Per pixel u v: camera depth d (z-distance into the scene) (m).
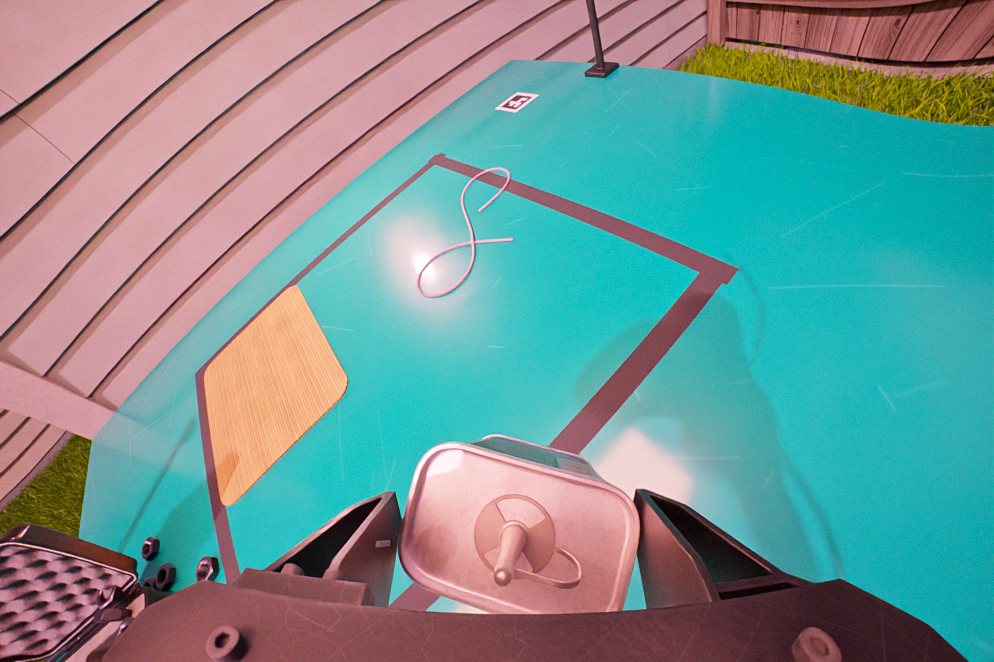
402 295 0.586
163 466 0.590
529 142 0.706
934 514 0.209
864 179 0.385
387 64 1.098
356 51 1.017
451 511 0.113
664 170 0.525
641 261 0.451
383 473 0.421
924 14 1.196
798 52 1.700
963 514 0.203
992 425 0.220
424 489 0.117
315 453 0.475
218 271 1.103
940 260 0.298
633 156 0.569
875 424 0.259
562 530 0.107
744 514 0.271
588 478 0.106
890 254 0.326
